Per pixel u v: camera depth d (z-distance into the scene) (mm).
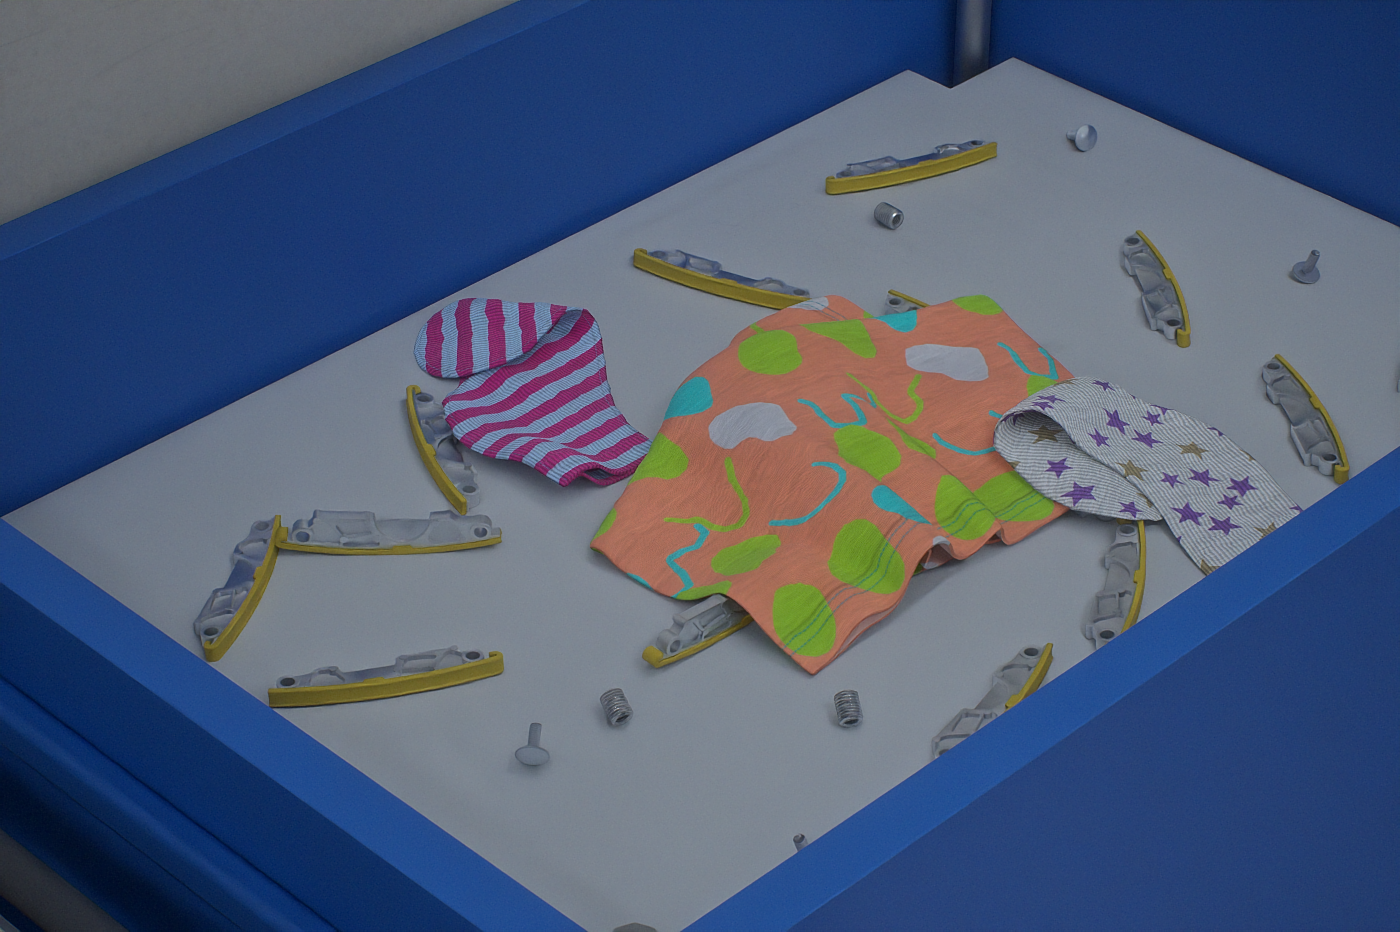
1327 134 2006
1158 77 2085
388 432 1805
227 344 1818
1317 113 2005
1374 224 1987
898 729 1601
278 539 1705
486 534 1710
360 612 1675
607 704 1598
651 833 1539
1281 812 1601
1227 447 1790
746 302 1914
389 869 1356
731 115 2048
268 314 1832
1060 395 1781
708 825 1543
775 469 1712
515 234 1950
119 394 1776
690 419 1757
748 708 1613
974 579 1698
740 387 1767
